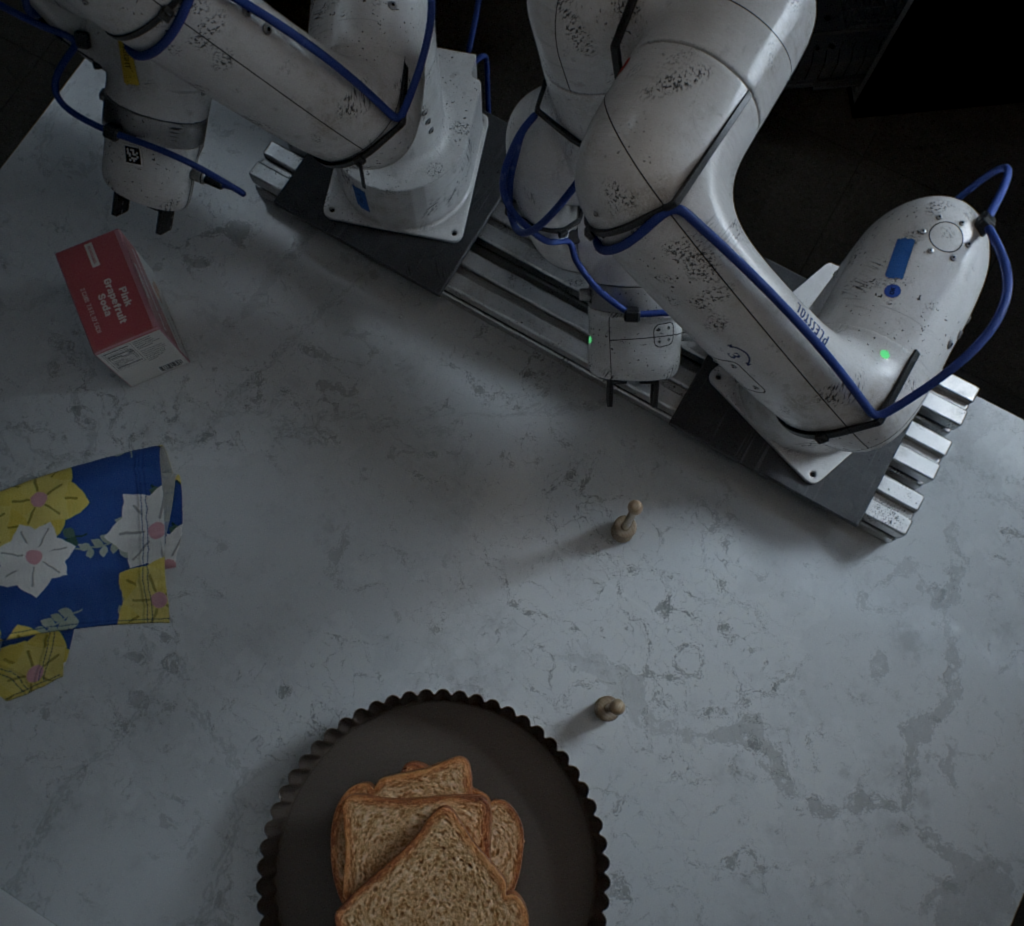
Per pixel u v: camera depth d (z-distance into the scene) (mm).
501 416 940
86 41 773
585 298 820
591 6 566
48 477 915
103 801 863
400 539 913
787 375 579
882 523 872
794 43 543
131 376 930
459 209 934
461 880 754
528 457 930
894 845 848
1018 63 1901
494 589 901
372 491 924
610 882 813
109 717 879
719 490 921
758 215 1987
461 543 911
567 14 577
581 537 912
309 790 861
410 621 895
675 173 511
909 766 862
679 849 848
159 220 850
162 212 846
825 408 595
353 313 966
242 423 941
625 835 851
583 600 898
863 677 880
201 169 795
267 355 956
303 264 978
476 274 936
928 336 610
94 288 879
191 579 906
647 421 937
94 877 848
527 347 956
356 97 630
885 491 878
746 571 903
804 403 596
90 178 1002
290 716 877
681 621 893
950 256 617
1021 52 1870
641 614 895
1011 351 1914
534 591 900
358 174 866
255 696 881
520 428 937
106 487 911
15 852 854
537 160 702
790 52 542
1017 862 844
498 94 2057
